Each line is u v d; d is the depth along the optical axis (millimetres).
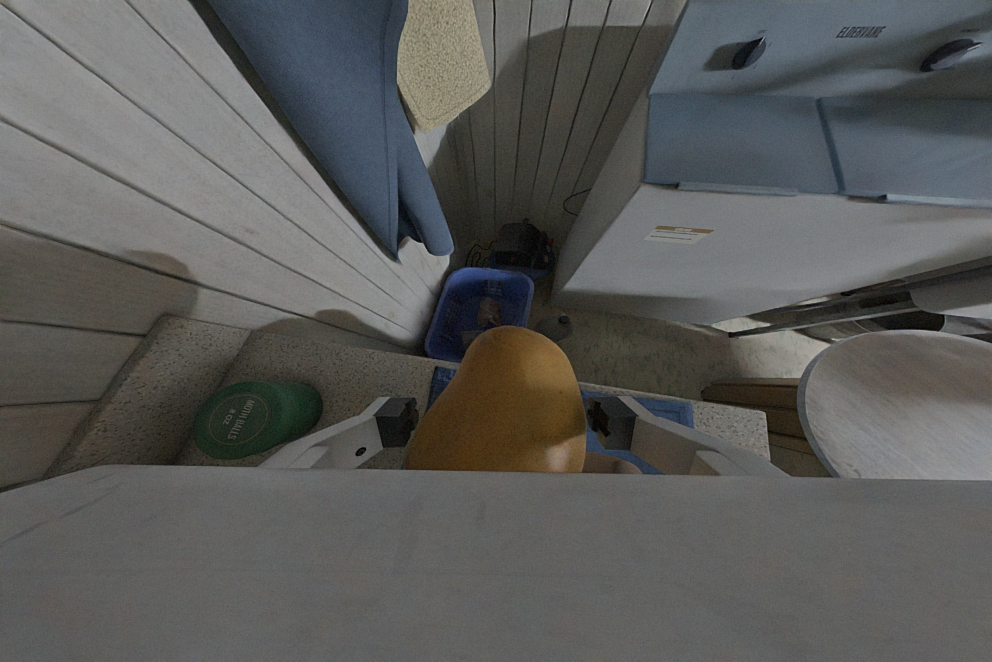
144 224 217
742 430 241
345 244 461
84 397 208
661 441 69
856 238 495
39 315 179
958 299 586
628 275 794
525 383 79
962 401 559
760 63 467
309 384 286
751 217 485
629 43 548
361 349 296
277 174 315
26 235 168
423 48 440
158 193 221
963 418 548
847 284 653
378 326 651
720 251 602
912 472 521
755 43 442
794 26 429
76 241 187
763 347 1127
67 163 176
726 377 1094
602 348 1174
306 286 399
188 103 225
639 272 764
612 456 236
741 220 496
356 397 277
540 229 1265
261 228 312
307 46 231
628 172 526
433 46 441
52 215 175
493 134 806
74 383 201
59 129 170
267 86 263
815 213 453
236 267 295
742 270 666
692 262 667
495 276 1087
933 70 433
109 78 184
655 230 565
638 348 1163
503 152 864
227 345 290
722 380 1051
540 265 1115
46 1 156
